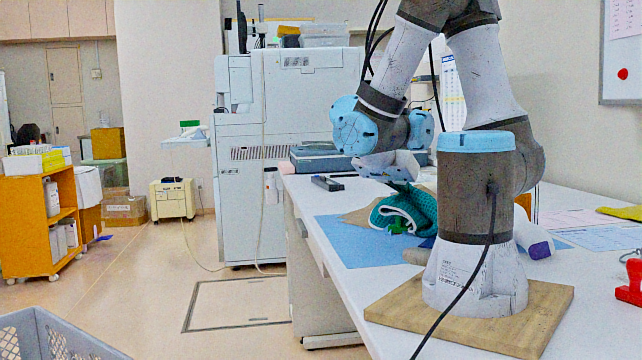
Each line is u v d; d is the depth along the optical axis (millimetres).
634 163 1203
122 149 5463
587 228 971
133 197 4627
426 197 984
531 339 498
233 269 3086
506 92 660
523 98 1691
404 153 898
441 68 1816
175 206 4431
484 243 560
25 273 2899
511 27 1735
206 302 2574
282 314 2389
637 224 983
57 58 5861
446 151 567
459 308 561
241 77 3017
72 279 3002
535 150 658
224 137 2906
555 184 1539
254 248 3028
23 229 2862
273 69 2891
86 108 5996
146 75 4555
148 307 2529
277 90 2911
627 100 1129
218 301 2582
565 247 853
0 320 1440
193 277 2975
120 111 6060
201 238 3896
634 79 1167
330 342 2011
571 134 1445
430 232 935
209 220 4535
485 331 522
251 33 3120
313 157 1949
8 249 2865
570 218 1059
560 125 1495
